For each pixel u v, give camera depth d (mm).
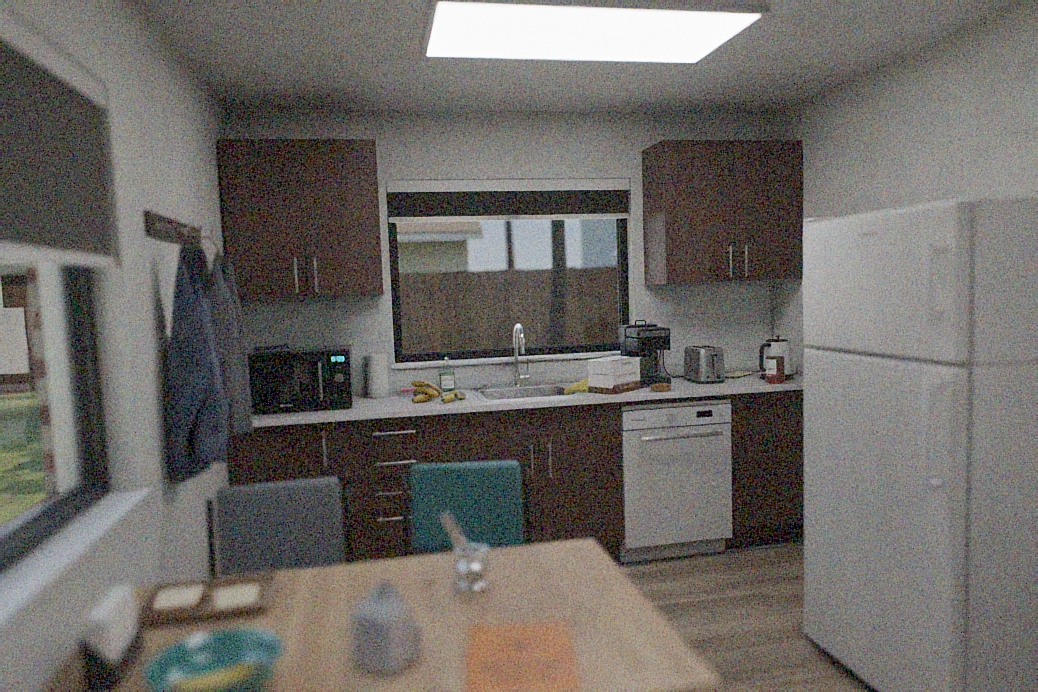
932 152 3152
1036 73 2647
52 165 1725
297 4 2466
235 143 3495
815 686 2634
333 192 3600
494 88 3595
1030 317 2140
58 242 1732
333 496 2438
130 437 2136
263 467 3395
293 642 1550
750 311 4433
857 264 2497
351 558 2472
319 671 1427
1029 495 2188
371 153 3620
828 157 3862
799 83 3709
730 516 3867
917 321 2235
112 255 2089
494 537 2557
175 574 2459
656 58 3119
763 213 4051
